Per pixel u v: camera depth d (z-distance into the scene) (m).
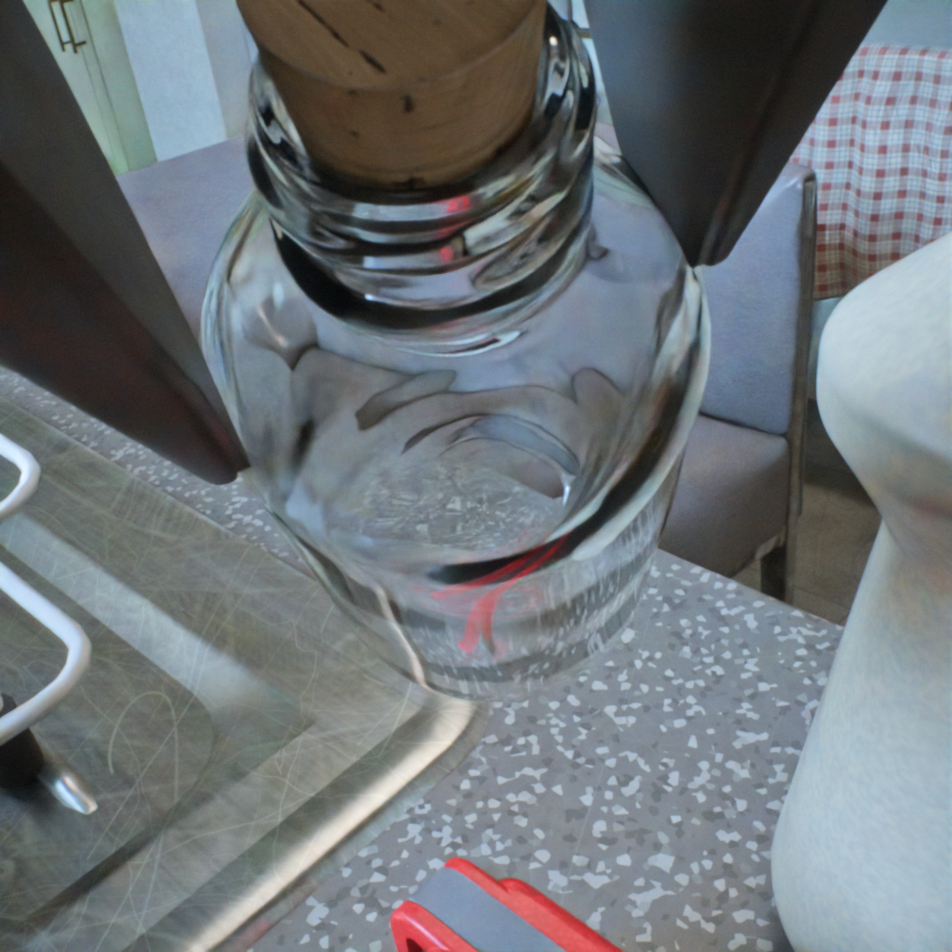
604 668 0.276
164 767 0.272
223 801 0.252
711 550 1.198
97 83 2.707
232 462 0.075
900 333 0.136
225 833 0.245
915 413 0.129
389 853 0.238
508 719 0.266
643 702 0.265
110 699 0.295
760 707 0.259
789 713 0.257
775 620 0.283
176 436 0.066
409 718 0.267
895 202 1.378
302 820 0.243
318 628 0.297
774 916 0.214
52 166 0.051
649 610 0.292
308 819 0.243
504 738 0.261
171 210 1.305
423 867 0.234
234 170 1.356
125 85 2.630
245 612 0.308
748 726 0.255
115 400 0.060
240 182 1.348
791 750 0.247
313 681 0.282
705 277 1.144
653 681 0.270
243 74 2.200
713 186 0.072
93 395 0.058
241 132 2.237
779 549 1.328
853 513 1.797
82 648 0.272
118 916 0.230
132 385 0.059
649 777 0.246
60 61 2.798
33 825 0.262
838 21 0.058
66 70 2.798
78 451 0.392
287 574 0.317
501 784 0.250
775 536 1.304
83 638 0.276
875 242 1.416
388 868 0.235
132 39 2.294
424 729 0.261
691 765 0.247
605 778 0.247
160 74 2.282
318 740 0.264
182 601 0.316
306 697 0.277
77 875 0.248
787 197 1.081
